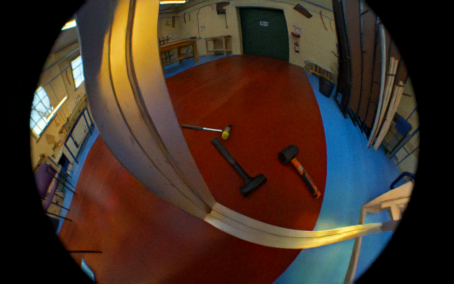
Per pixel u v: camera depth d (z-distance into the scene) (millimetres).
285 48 2844
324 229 181
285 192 397
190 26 3312
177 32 3624
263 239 136
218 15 2503
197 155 568
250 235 148
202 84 1258
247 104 867
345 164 387
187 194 128
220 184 457
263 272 117
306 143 561
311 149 527
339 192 288
